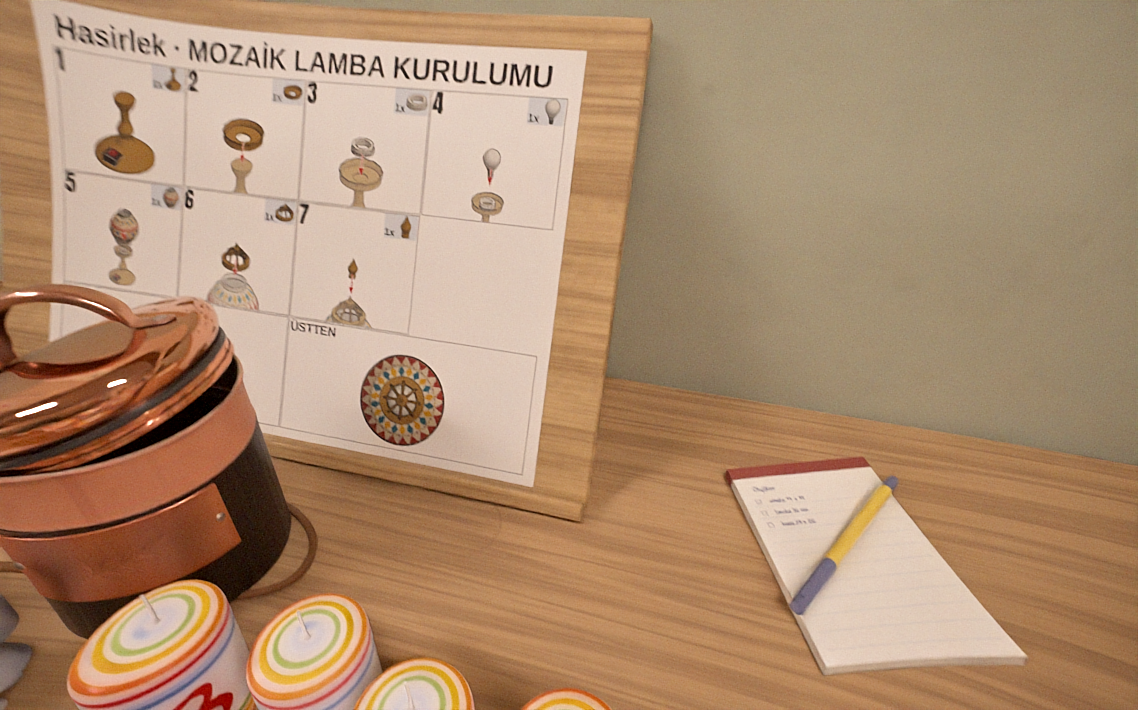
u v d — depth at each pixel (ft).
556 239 1.413
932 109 1.334
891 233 1.481
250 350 1.632
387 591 1.281
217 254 1.638
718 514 1.443
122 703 0.916
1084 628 1.244
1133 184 1.329
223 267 1.636
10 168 1.763
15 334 1.801
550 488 1.457
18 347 1.802
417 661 0.912
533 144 1.413
